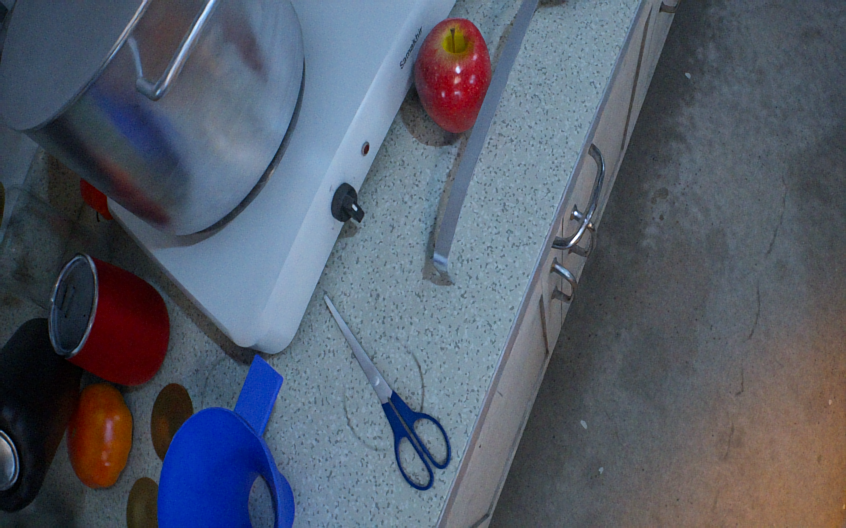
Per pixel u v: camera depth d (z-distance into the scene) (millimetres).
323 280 438
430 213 454
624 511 1234
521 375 854
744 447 1272
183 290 369
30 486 221
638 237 1408
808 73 1557
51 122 197
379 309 432
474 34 422
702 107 1513
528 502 1237
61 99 195
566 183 463
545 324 891
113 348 338
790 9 1621
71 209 438
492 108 416
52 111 193
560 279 872
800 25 1606
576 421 1287
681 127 1494
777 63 1562
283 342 397
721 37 1580
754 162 1471
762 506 1235
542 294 724
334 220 417
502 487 1139
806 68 1562
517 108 481
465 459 413
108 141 236
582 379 1313
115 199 291
